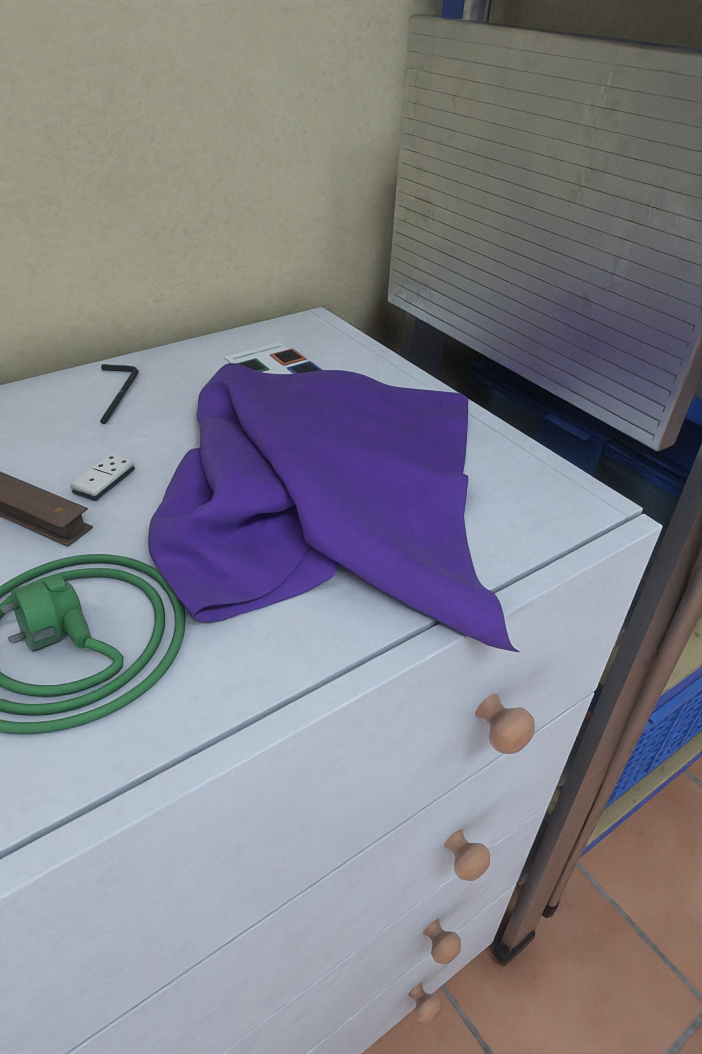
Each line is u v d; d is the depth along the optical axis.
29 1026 0.370
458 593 0.411
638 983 1.034
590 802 0.839
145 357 0.681
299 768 0.386
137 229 0.647
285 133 0.678
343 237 0.780
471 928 0.871
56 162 0.580
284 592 0.436
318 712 0.373
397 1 0.671
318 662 0.396
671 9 0.875
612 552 0.479
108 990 0.399
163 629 0.407
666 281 0.460
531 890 0.925
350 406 0.584
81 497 0.508
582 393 0.549
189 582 0.429
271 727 0.365
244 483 0.451
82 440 0.565
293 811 0.411
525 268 0.554
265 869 0.432
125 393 0.626
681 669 0.857
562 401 0.833
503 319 0.592
